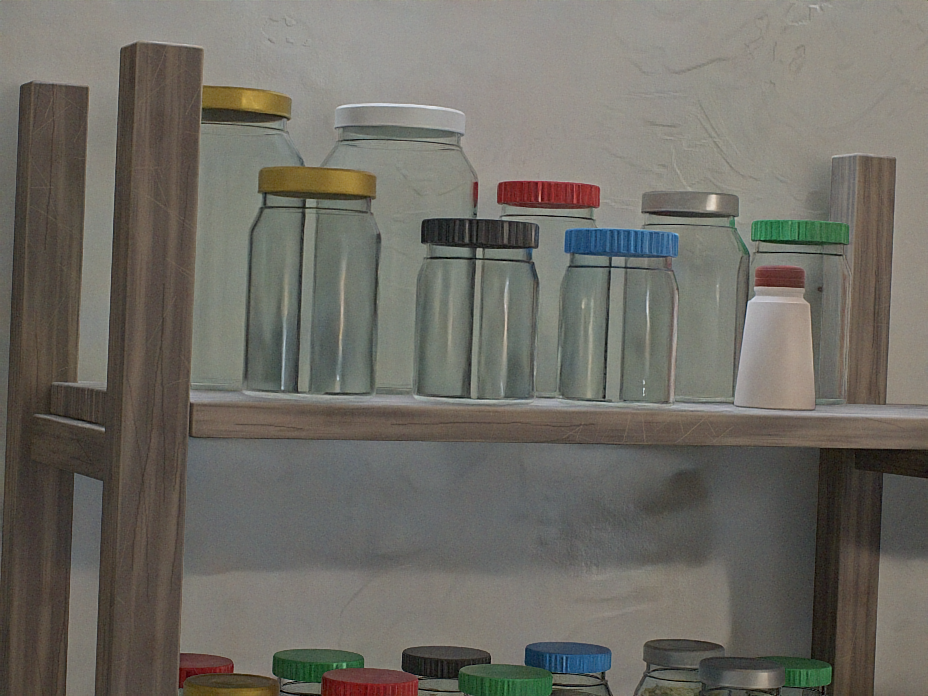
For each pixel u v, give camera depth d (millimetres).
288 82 1683
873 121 1927
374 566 1725
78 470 1417
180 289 1306
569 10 1790
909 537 1956
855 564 1856
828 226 1739
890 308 1940
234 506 1672
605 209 1809
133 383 1294
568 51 1790
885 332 1864
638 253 1475
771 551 1890
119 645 1294
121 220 1307
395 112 1556
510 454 1776
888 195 1862
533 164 1779
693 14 1842
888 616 1947
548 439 1416
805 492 1905
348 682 1398
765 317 1593
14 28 1588
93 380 1620
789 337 1589
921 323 1956
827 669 1658
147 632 1302
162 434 1303
